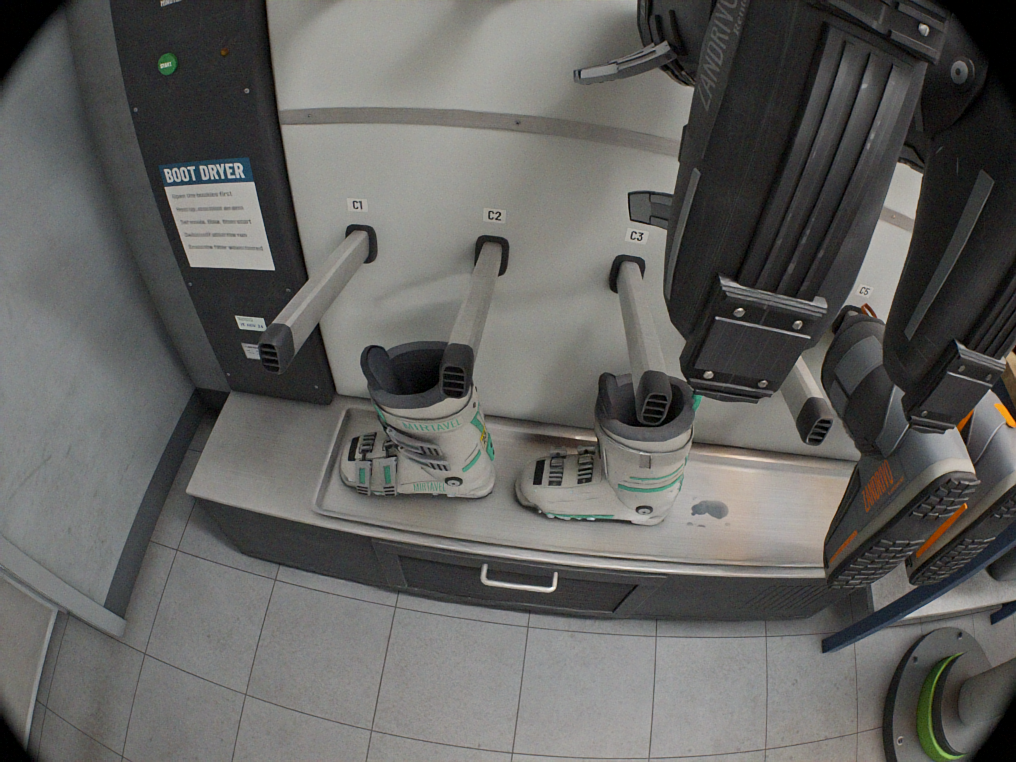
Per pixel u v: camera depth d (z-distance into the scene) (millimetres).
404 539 864
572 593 973
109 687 880
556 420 1013
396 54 509
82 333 841
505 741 953
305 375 950
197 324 1138
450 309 824
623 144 573
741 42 179
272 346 502
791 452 1006
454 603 1147
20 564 646
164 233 920
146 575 1088
